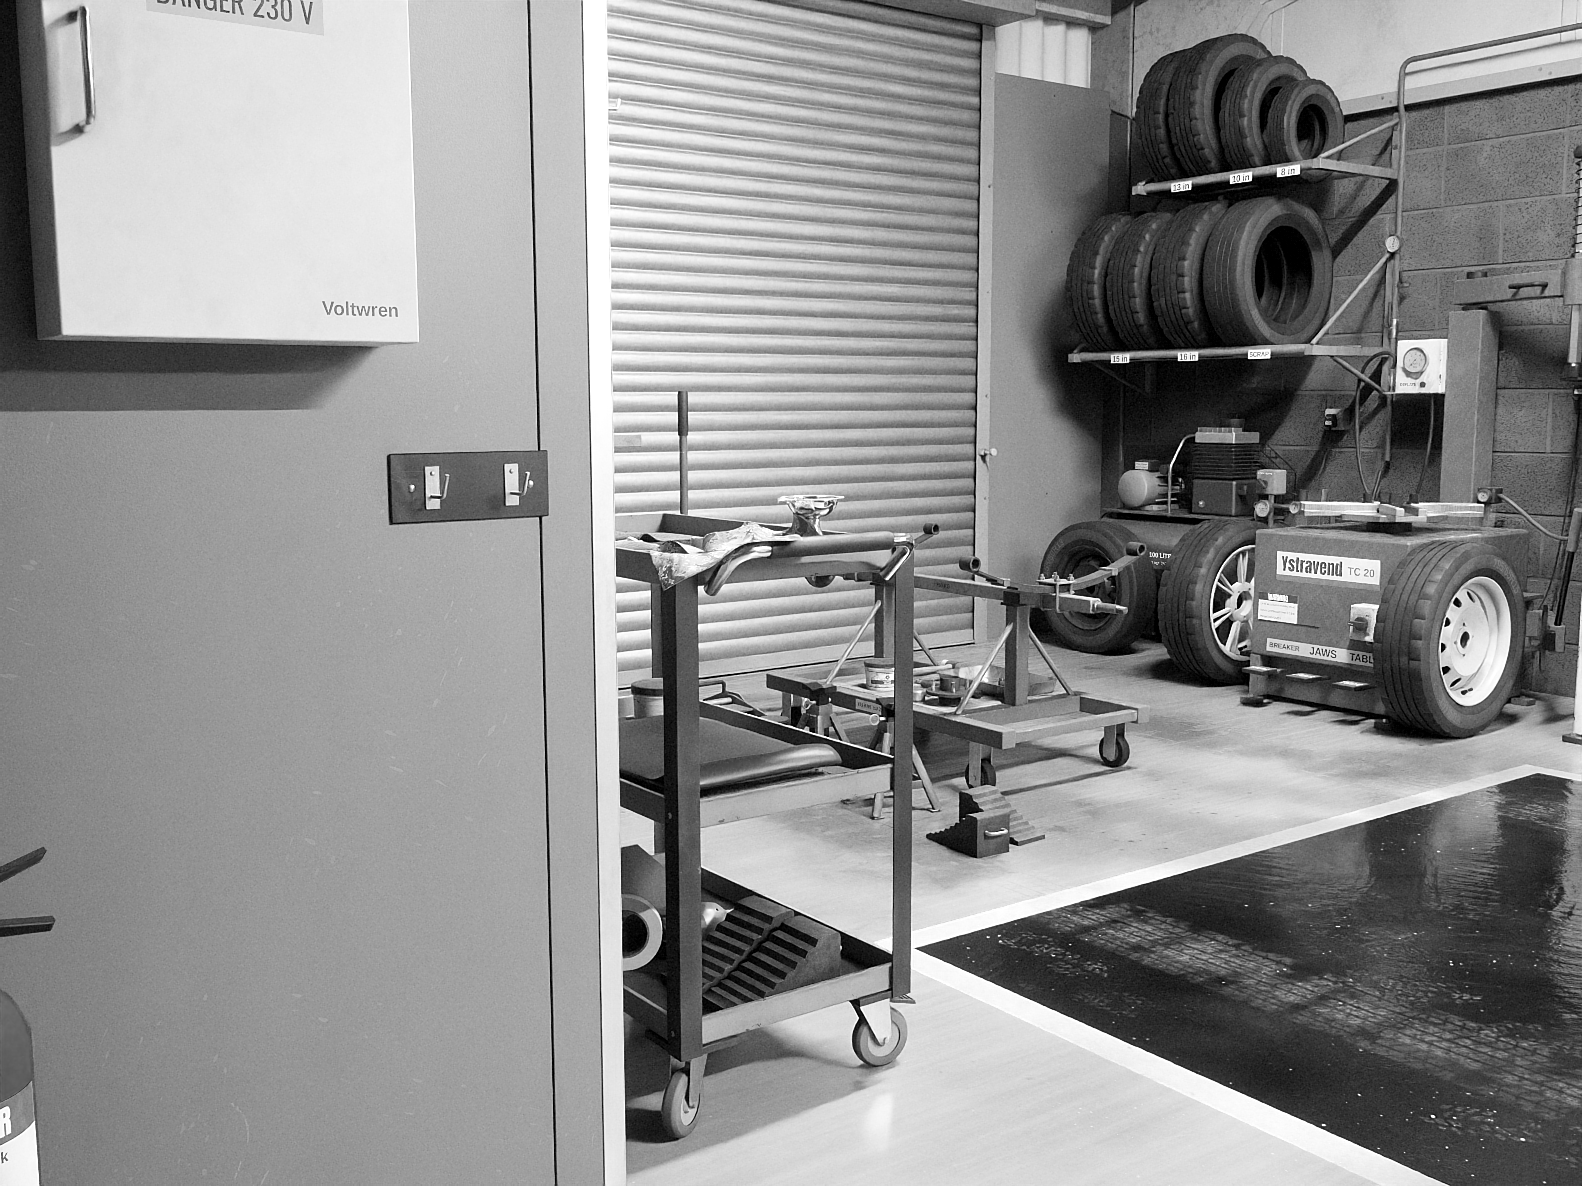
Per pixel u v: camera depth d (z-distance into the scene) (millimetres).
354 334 1554
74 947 1563
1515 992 2754
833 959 2358
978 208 6500
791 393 6031
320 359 1652
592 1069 1952
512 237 1770
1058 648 6594
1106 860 3552
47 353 1492
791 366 6004
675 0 5540
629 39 5443
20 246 1469
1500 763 4488
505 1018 1869
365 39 1530
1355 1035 2570
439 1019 1816
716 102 5676
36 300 1475
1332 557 5119
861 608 6355
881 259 6219
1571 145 5328
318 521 1668
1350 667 5098
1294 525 6373
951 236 6433
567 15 1782
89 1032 1581
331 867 1718
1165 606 5642
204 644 1610
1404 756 4580
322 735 1696
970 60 6390
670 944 2165
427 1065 1813
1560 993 2749
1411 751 4645
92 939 1573
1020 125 6667
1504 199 5538
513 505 1800
